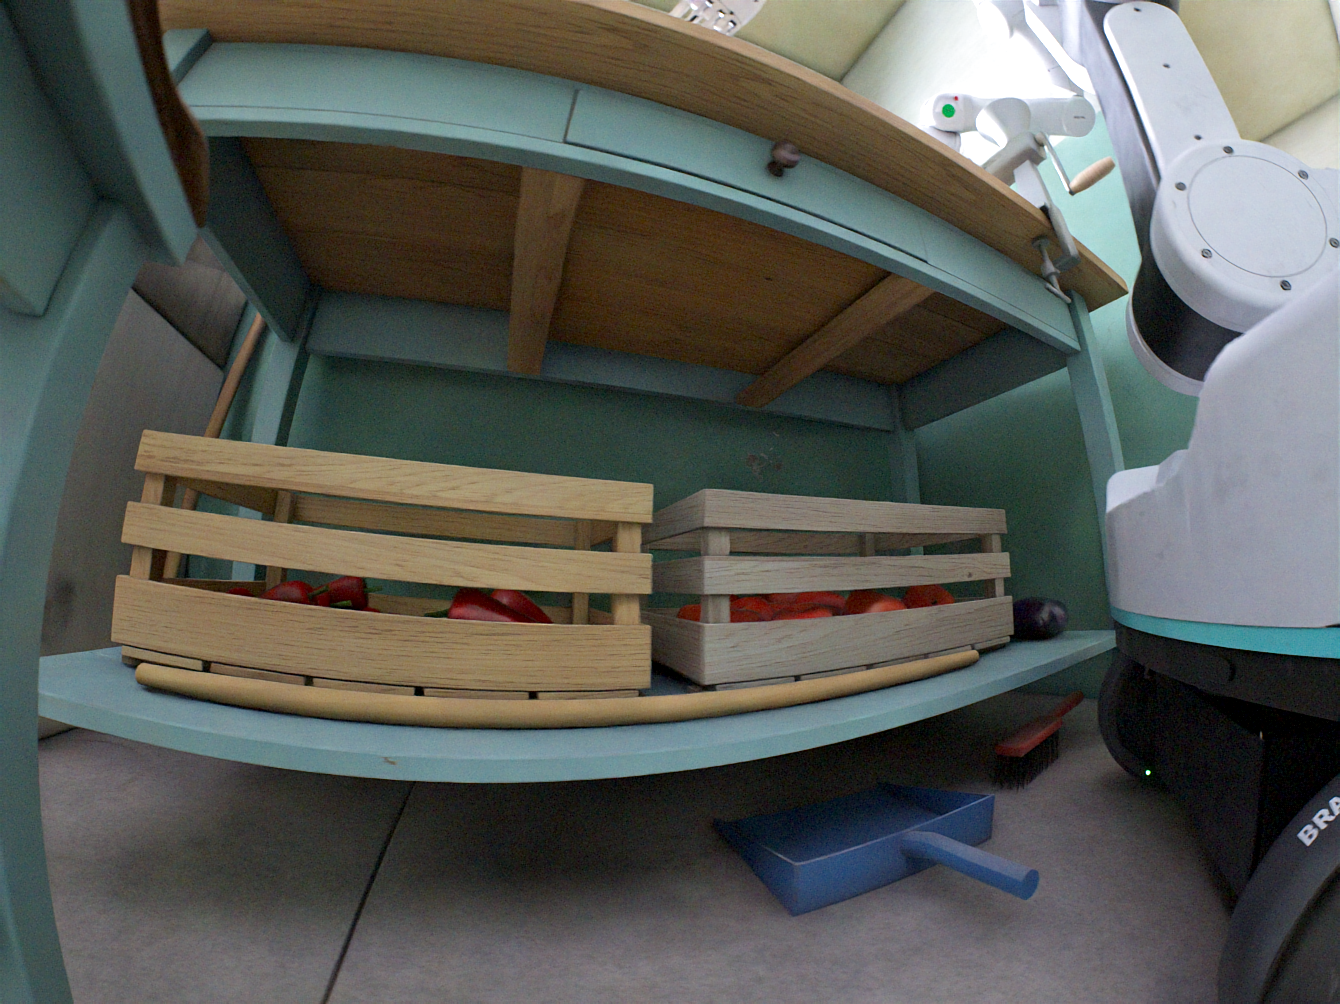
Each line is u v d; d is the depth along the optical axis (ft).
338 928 0.676
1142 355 1.228
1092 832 1.043
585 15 1.093
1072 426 2.872
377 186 1.647
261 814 1.025
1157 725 1.061
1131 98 0.974
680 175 1.368
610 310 2.220
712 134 1.468
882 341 3.097
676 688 1.571
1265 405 0.445
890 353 3.255
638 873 1.169
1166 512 0.717
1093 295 2.329
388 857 1.030
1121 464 2.077
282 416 2.037
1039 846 1.061
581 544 2.232
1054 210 1.836
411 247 2.066
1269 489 0.439
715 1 1.461
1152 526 0.777
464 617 1.166
